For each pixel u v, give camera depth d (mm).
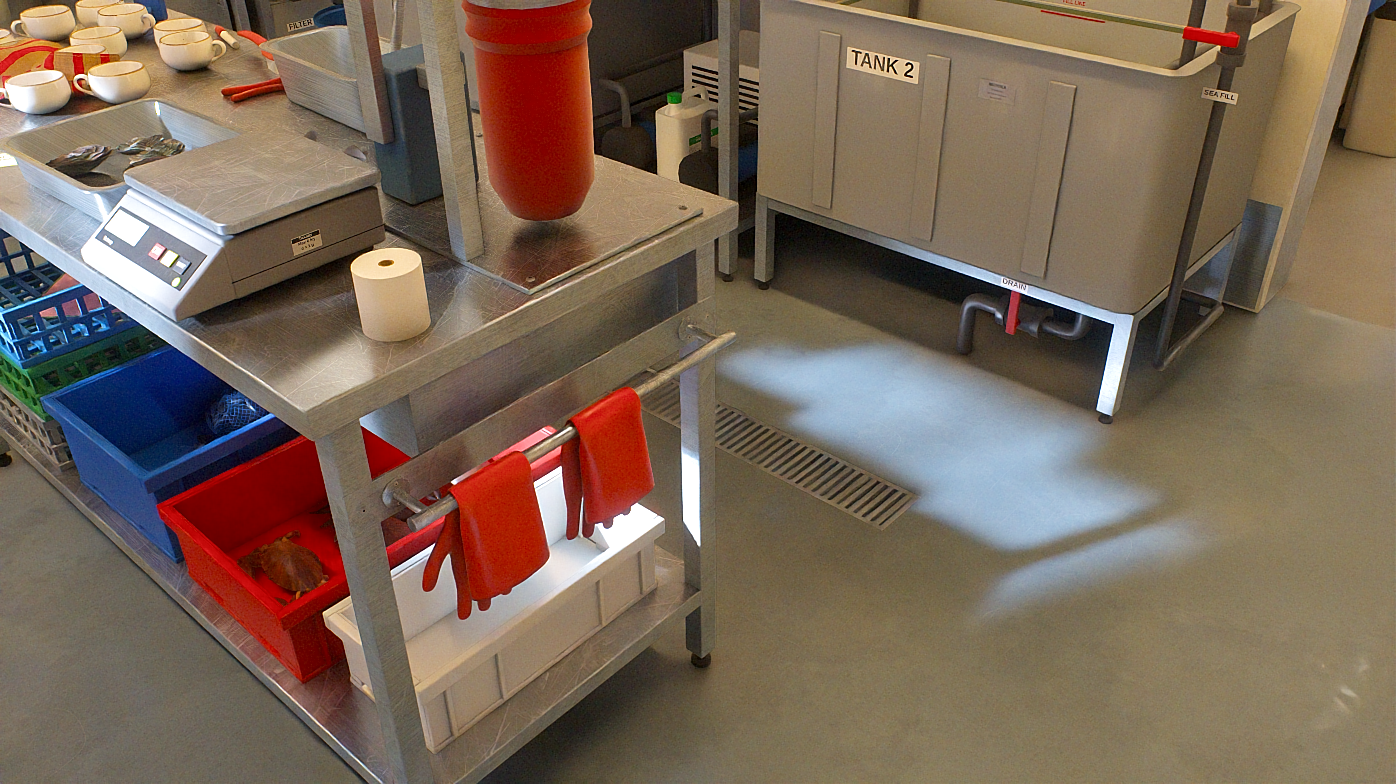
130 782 1894
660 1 3719
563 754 1927
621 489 1503
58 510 2504
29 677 2093
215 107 2002
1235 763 1889
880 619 2182
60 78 1971
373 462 2228
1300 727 1949
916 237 2822
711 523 1914
